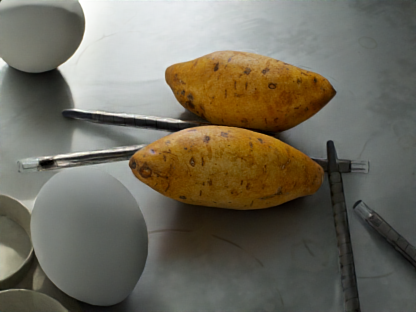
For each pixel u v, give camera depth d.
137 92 0.597
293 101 0.533
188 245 0.502
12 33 0.562
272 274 0.489
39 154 0.552
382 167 0.551
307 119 0.547
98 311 0.468
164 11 0.665
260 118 0.539
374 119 0.583
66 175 0.454
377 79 0.613
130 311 0.468
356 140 0.568
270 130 0.548
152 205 0.524
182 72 0.564
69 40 0.569
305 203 0.528
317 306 0.474
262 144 0.500
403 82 0.612
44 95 0.592
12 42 0.565
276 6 0.673
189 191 0.491
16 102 0.587
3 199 0.501
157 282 0.483
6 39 0.567
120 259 0.438
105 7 0.667
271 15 0.664
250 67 0.542
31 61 0.573
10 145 0.557
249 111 0.538
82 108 0.584
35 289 0.473
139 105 0.587
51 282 0.477
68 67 0.614
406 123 0.581
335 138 0.569
